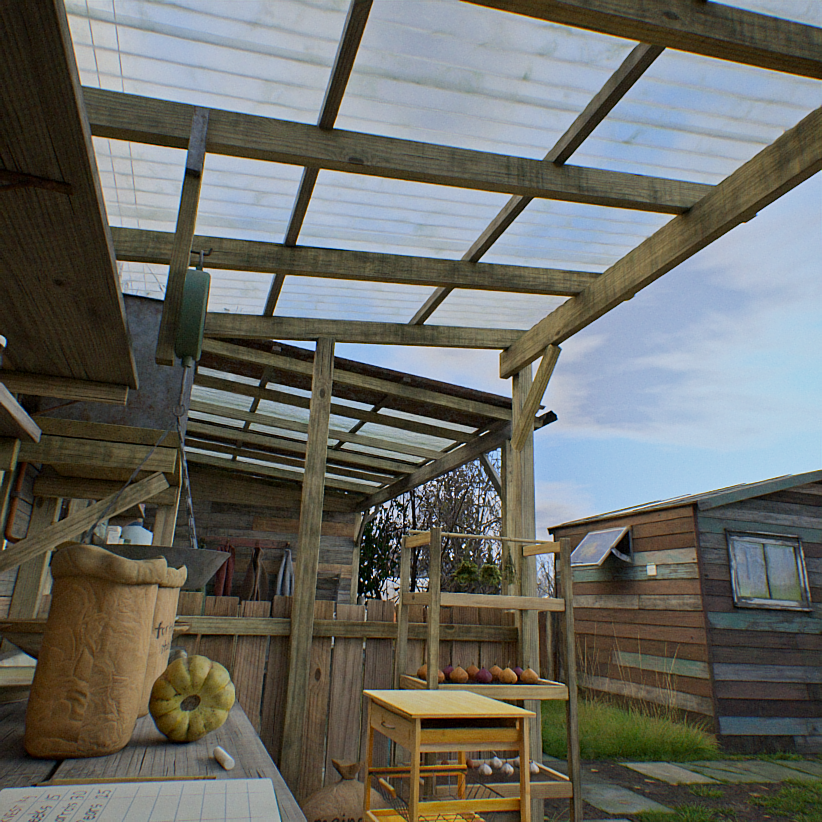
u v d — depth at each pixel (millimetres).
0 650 2146
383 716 1909
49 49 660
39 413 1650
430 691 2110
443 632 2663
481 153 1811
